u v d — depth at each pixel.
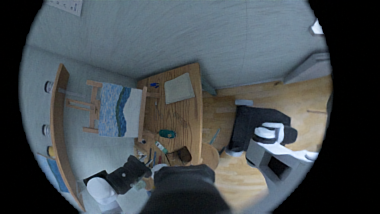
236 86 0.865
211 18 0.190
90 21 0.145
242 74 0.557
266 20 0.125
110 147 0.445
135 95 0.466
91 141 0.344
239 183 0.471
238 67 0.460
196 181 0.055
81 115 0.336
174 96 0.448
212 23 0.207
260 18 0.131
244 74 0.553
